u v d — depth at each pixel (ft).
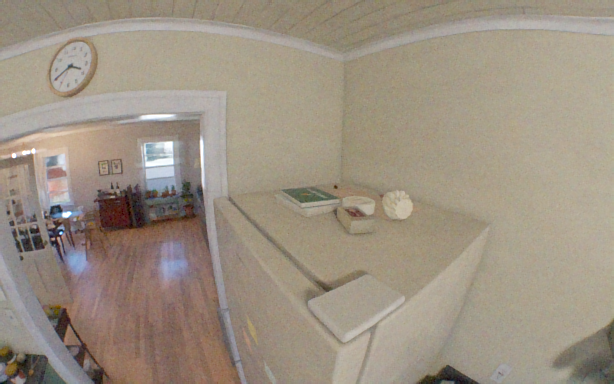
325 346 0.794
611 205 0.706
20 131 1.113
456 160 2.332
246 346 2.431
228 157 2.978
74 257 8.701
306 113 3.510
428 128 2.593
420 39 2.375
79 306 5.577
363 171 3.691
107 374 3.489
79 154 11.398
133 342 5.139
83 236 11.365
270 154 3.327
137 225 14.308
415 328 1.150
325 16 2.293
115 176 13.554
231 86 2.760
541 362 1.146
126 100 2.016
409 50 2.578
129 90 2.037
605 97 0.606
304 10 2.163
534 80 1.335
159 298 7.633
